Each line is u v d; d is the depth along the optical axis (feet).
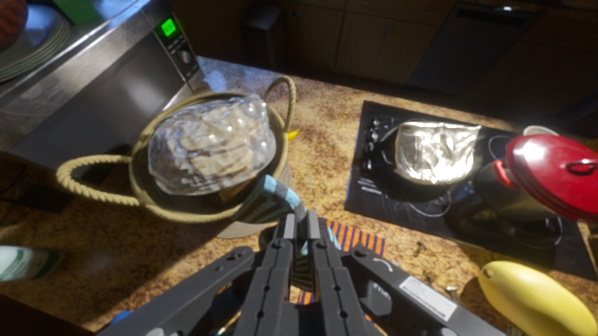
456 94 6.702
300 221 0.416
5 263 1.413
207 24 4.397
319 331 0.187
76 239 1.839
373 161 2.299
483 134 2.528
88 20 1.654
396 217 1.991
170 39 2.177
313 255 0.296
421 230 1.936
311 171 2.236
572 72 5.259
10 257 1.435
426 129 1.982
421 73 6.414
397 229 1.950
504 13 4.649
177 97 2.451
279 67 6.652
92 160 1.194
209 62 3.117
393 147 2.227
